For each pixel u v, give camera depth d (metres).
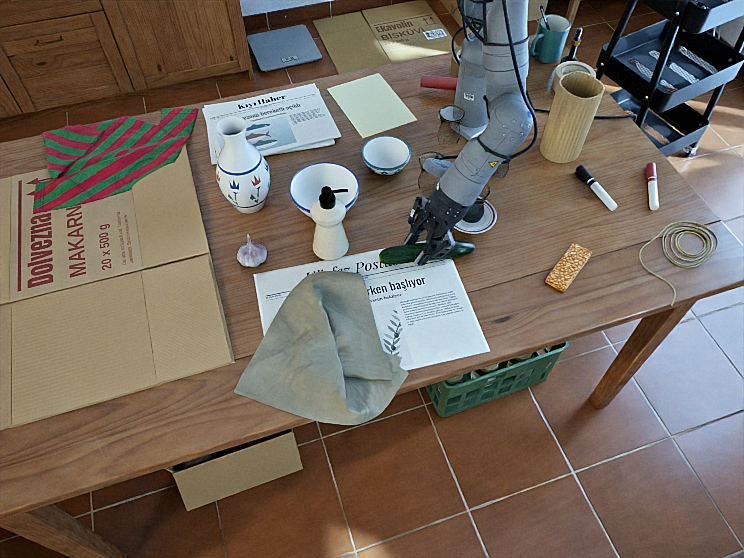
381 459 1.739
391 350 1.100
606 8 3.130
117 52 2.438
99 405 1.035
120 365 1.070
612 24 3.044
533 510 1.658
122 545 1.601
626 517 1.648
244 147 1.165
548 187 1.342
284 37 2.914
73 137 1.425
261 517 1.644
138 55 2.484
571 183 1.350
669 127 2.398
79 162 1.361
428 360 1.088
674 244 1.248
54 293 1.156
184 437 1.002
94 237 1.237
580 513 1.653
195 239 1.235
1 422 1.008
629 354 1.570
